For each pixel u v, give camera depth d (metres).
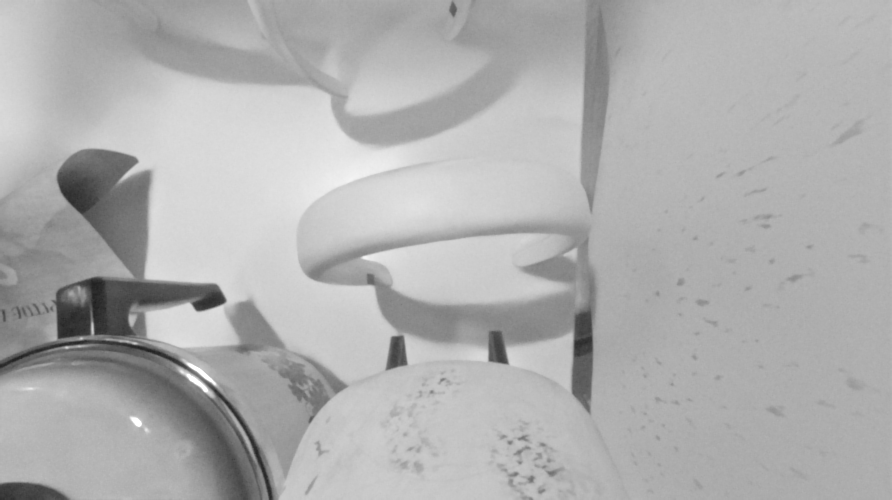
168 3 0.321
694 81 0.166
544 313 0.273
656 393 0.178
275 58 0.310
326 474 0.069
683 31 0.186
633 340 0.205
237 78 0.309
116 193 0.296
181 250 0.287
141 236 0.290
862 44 0.090
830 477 0.093
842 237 0.092
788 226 0.107
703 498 0.139
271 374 0.195
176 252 0.287
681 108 0.173
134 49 0.315
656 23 0.223
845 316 0.091
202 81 0.309
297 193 0.292
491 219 0.128
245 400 0.145
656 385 0.179
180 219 0.291
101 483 0.119
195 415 0.131
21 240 0.248
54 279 0.271
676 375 0.163
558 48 0.305
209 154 0.299
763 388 0.116
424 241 0.132
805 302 0.102
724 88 0.142
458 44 0.308
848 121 0.091
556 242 0.224
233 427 0.137
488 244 0.282
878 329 0.084
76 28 0.320
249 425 0.137
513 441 0.069
